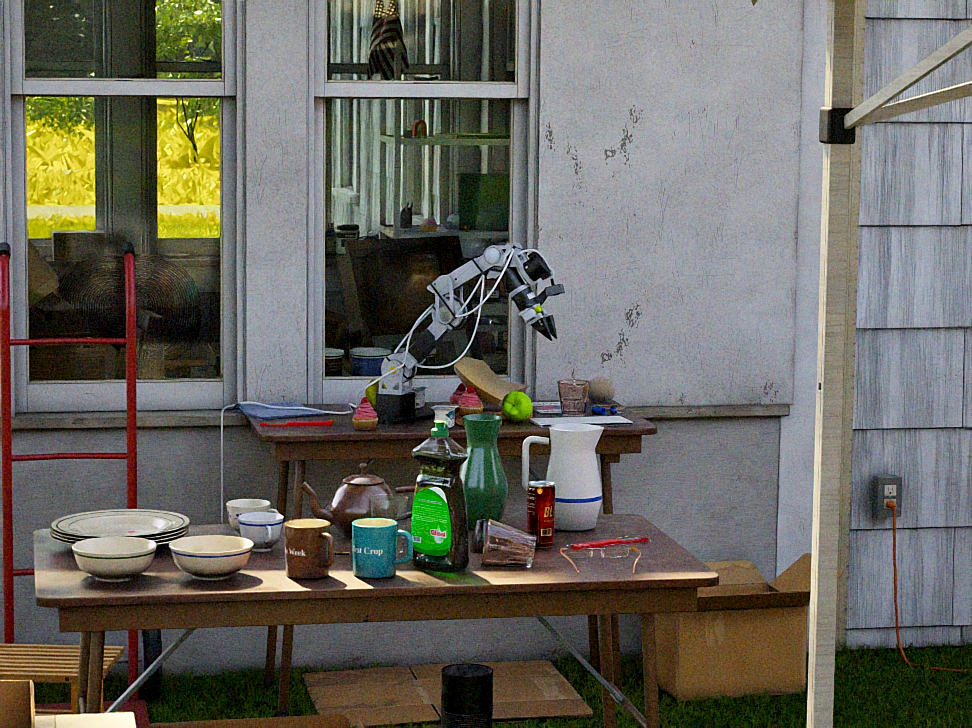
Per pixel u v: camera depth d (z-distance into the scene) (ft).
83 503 21.199
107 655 18.258
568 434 15.767
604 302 21.785
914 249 22.428
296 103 21.046
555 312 21.713
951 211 22.426
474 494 15.752
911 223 22.364
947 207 22.415
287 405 20.882
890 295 22.425
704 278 21.931
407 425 20.140
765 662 21.084
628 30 21.511
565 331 21.752
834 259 11.211
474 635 22.014
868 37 22.089
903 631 22.895
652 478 22.140
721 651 20.964
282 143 21.067
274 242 21.163
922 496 22.736
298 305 21.272
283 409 20.792
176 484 21.331
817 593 11.405
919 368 22.579
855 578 22.721
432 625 21.928
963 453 22.773
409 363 20.268
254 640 21.639
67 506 21.177
